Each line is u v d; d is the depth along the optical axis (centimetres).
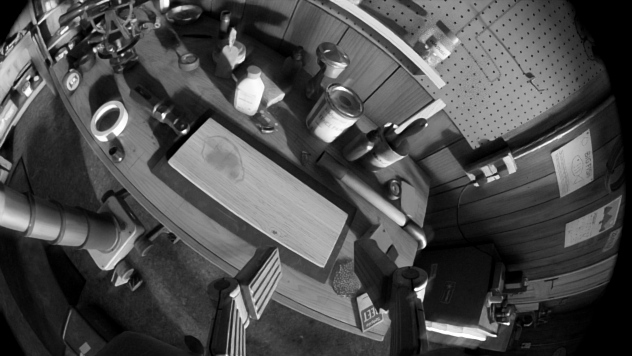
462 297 64.7
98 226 46.5
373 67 47.9
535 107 22.1
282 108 50.9
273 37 54.1
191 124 40.3
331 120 43.9
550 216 34.3
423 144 58.6
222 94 45.7
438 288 82.0
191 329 87.5
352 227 47.2
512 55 19.4
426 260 103.6
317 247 39.9
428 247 109.1
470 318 52.7
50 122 71.5
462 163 53.7
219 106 44.3
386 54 42.6
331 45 40.9
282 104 51.3
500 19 15.7
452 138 49.9
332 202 46.8
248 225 38.2
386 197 54.6
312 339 111.3
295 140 49.1
